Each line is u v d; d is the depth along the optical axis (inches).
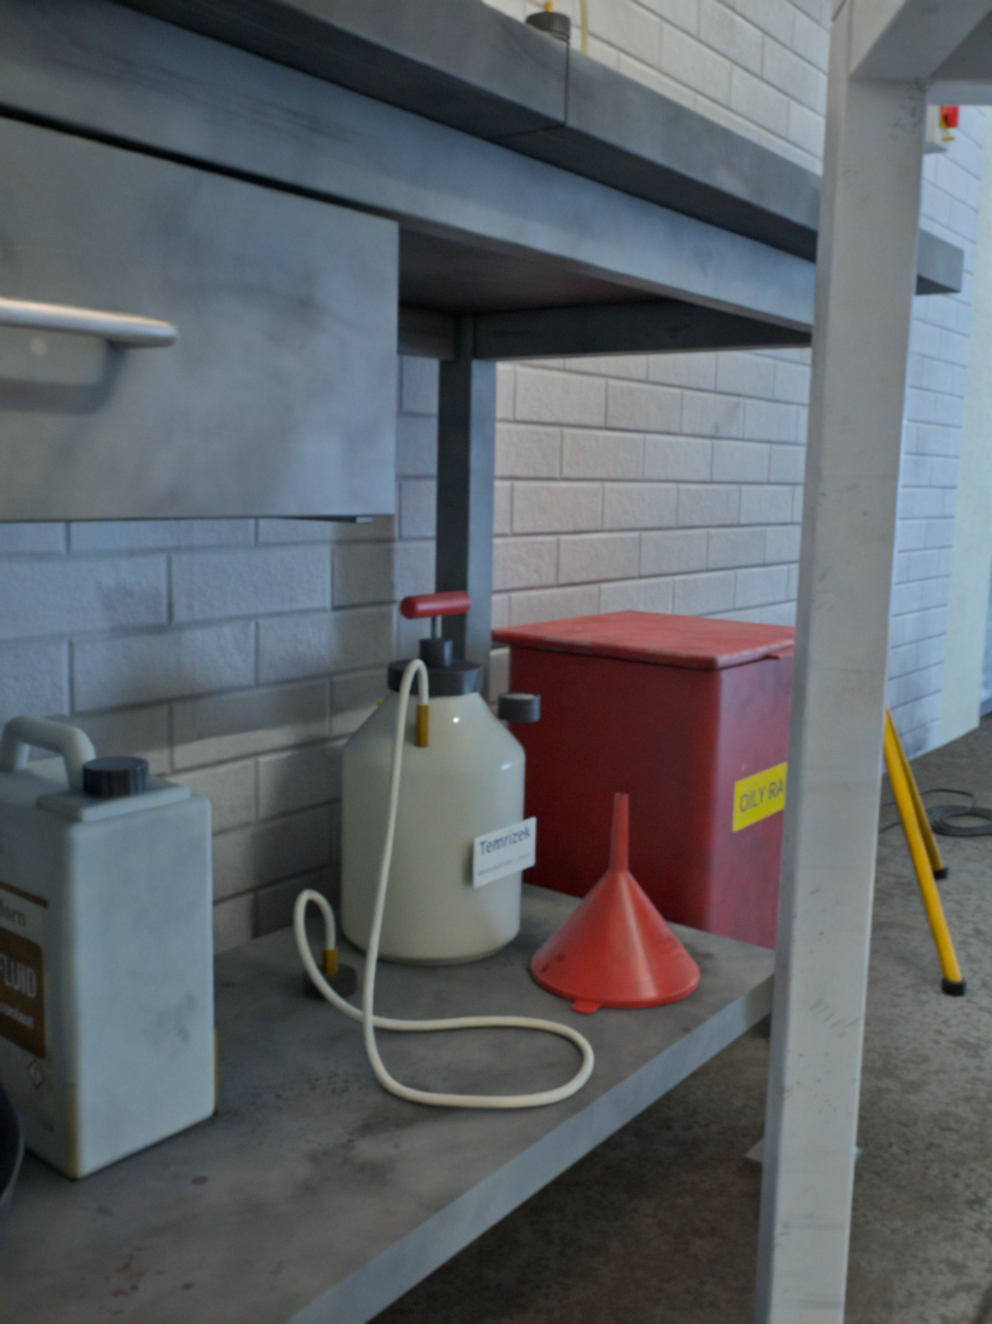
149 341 18.11
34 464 18.41
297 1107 37.07
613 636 59.87
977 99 21.25
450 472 55.71
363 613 56.57
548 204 27.88
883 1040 60.07
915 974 68.26
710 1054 44.21
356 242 23.22
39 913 32.26
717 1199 46.47
